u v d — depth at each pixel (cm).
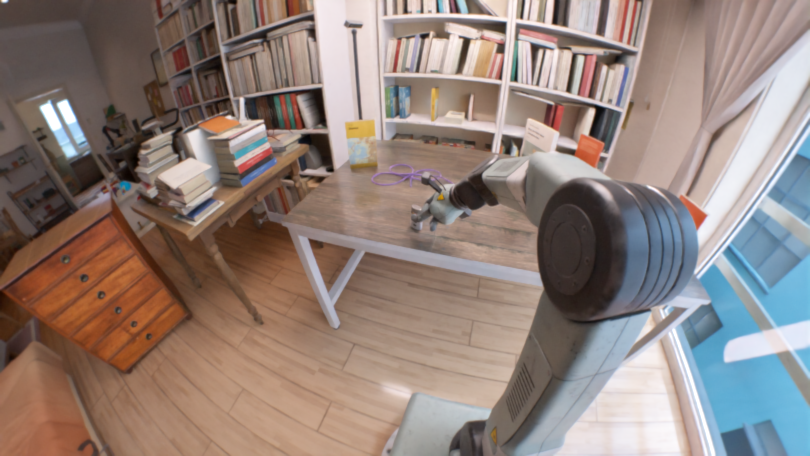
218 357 99.7
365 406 89.0
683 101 77.1
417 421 42.4
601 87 94.1
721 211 63.0
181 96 176.3
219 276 144.2
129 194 158.3
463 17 97.5
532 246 62.9
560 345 15.2
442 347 111.1
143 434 58.5
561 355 14.9
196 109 182.4
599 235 11.2
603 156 119.6
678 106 81.7
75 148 293.9
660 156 101.9
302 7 82.0
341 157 141.2
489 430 24.6
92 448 36.3
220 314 120.8
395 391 94.6
